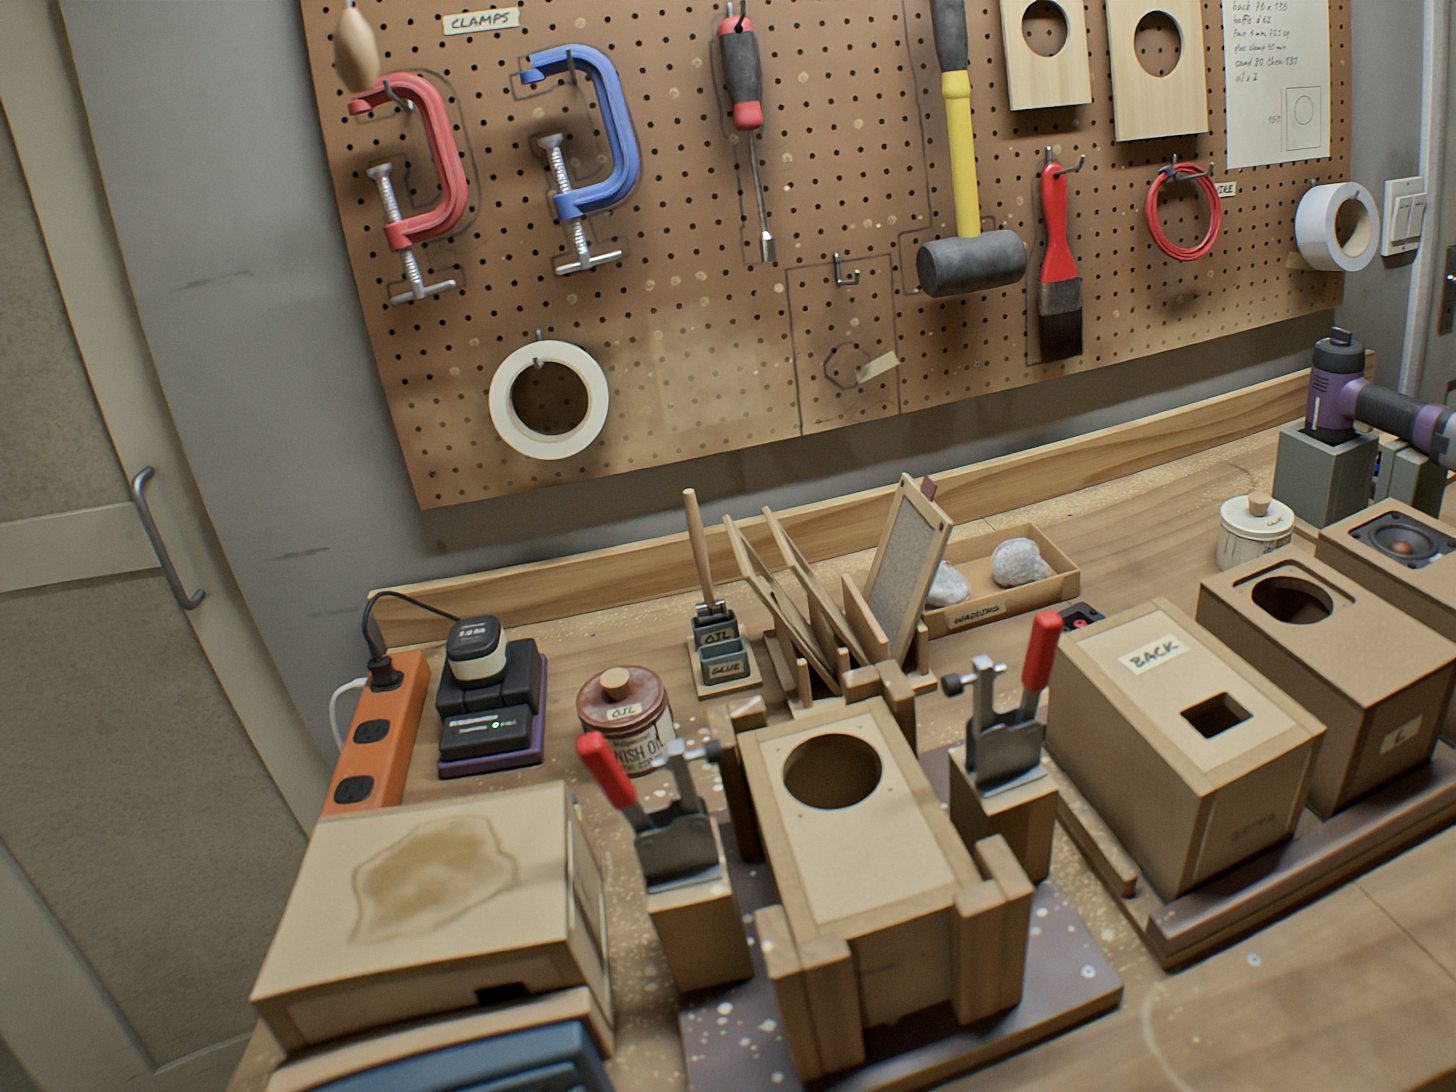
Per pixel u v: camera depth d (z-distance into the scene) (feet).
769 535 2.682
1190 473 2.949
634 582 2.605
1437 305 3.477
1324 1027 1.024
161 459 2.251
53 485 2.186
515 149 2.182
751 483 2.724
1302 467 2.403
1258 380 3.218
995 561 2.421
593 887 1.303
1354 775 1.286
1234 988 1.096
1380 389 2.153
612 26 2.160
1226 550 2.271
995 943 1.020
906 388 2.680
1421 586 1.487
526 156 2.195
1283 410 3.179
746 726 1.493
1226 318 2.971
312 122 2.090
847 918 1.043
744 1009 1.160
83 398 2.154
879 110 2.412
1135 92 2.557
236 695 2.513
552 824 1.227
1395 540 1.718
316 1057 0.924
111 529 2.256
